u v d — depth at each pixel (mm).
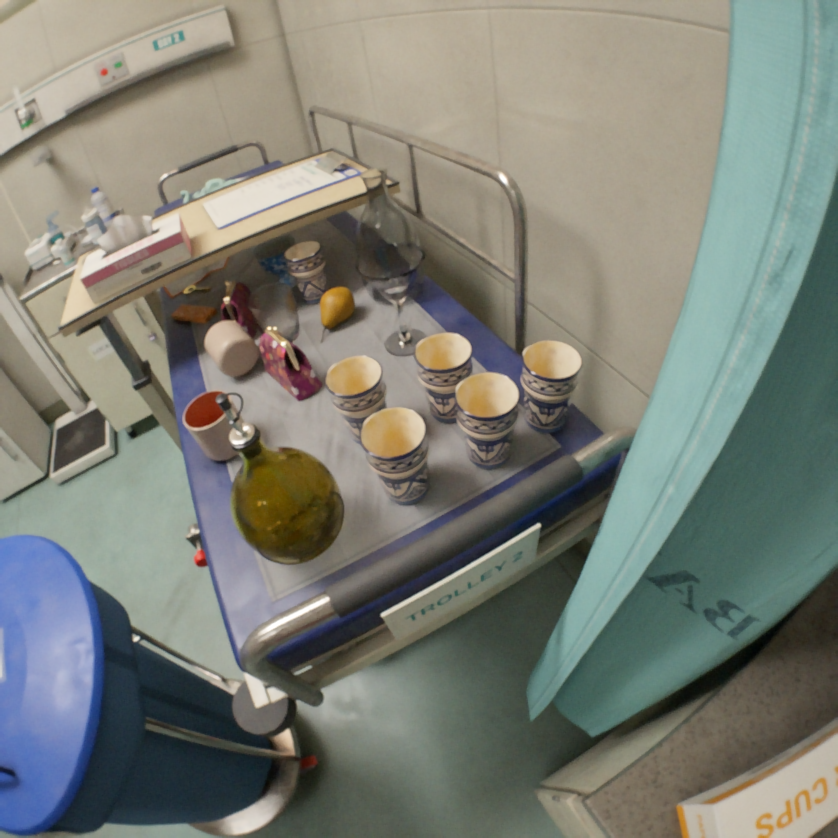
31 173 1408
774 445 216
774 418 208
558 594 1261
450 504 595
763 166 119
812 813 183
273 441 709
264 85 1697
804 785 206
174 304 1061
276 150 1913
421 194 1241
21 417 1777
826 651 337
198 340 931
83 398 2141
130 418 1838
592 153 645
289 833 890
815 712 300
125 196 1700
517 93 715
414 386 748
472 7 674
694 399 191
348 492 628
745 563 274
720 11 334
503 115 779
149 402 1080
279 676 425
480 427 553
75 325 734
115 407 1771
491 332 818
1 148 1235
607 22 478
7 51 1005
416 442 589
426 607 505
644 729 574
